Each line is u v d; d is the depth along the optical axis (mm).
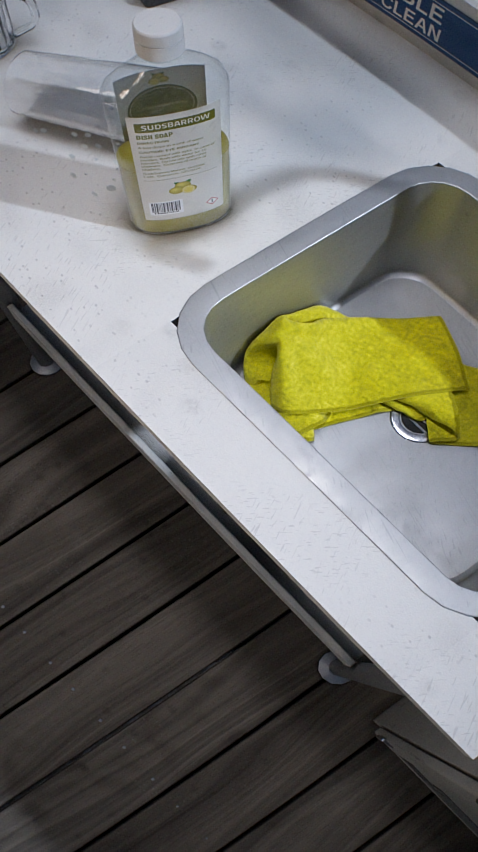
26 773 1328
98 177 700
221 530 1154
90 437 1537
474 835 1293
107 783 1323
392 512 753
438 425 774
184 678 1386
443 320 806
